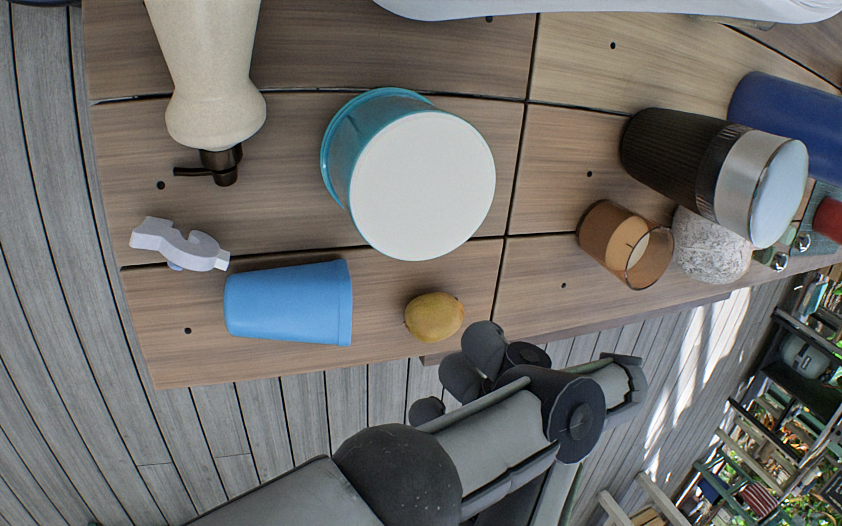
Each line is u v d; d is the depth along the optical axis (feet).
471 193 0.864
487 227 1.363
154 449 4.093
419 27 1.006
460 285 1.430
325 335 1.093
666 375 7.385
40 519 3.904
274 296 1.030
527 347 0.405
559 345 5.650
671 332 6.721
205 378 1.240
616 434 7.698
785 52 1.523
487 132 1.211
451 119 0.776
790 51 1.534
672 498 12.097
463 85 1.120
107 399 3.622
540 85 1.198
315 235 1.169
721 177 1.010
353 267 1.257
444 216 0.866
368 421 5.022
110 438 3.821
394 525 0.171
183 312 1.120
